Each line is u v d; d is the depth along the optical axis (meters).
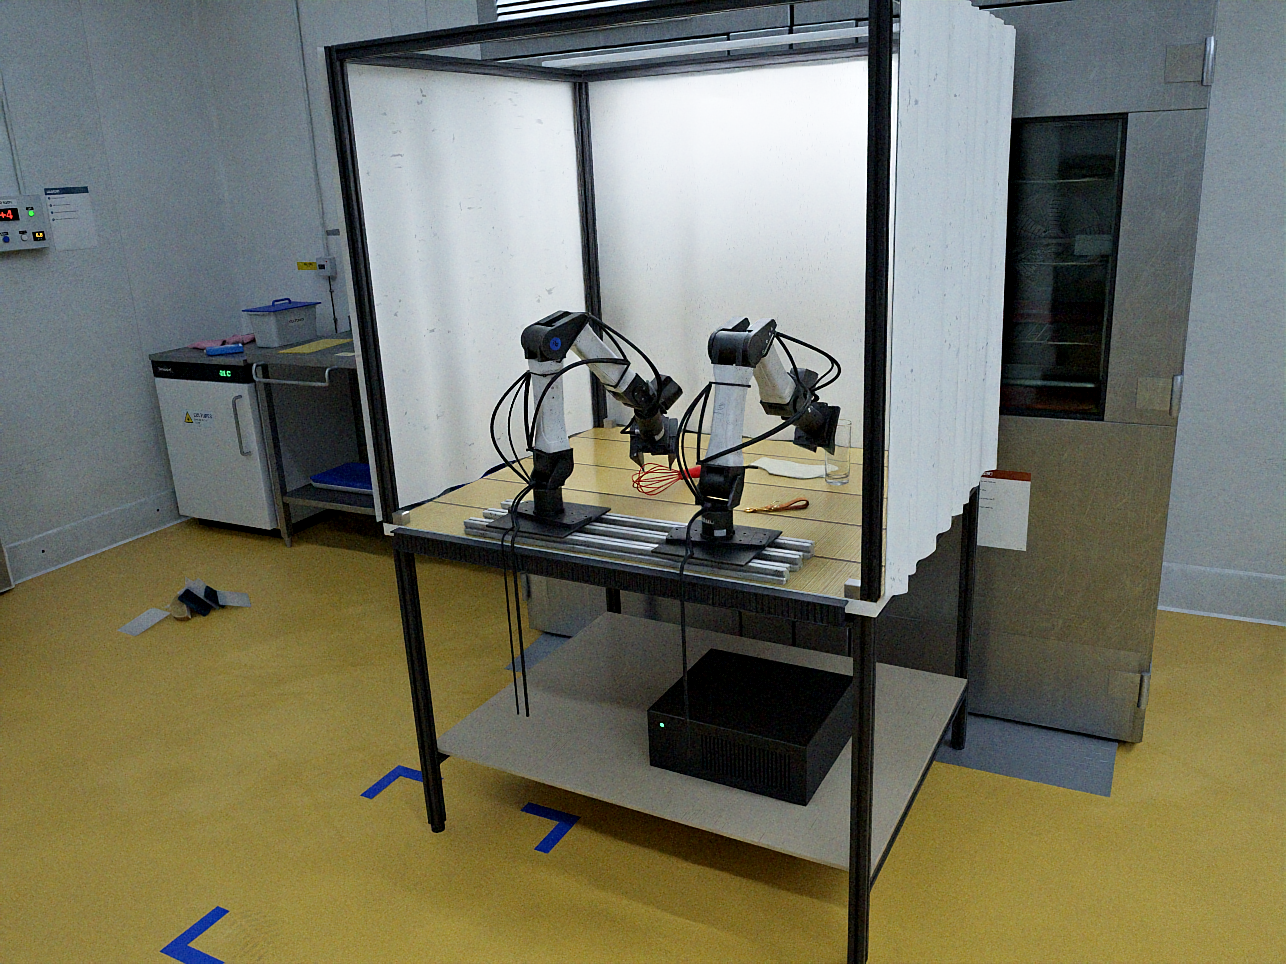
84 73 4.433
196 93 4.952
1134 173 2.368
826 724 2.291
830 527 2.165
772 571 1.884
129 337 4.761
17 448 4.334
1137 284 2.432
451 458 2.560
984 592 2.822
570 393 3.002
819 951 2.117
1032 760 2.733
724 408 1.963
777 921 2.208
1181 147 2.310
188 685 3.390
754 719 2.299
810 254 2.688
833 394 2.761
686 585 1.935
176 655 3.614
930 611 2.911
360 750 2.956
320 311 5.078
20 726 3.168
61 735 3.105
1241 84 3.083
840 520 2.204
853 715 1.884
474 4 4.208
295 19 4.620
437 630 3.722
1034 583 2.750
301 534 4.814
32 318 4.338
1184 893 2.222
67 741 3.069
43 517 4.467
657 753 2.384
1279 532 3.383
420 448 2.445
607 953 2.140
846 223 2.608
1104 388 2.535
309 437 4.824
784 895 2.287
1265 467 3.348
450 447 2.552
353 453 5.099
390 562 4.407
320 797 2.736
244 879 2.420
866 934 2.034
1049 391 3.030
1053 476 2.649
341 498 4.491
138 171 4.717
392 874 2.417
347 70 2.132
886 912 2.218
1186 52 2.250
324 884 2.391
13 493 4.336
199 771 2.882
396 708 3.183
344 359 4.124
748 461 2.673
